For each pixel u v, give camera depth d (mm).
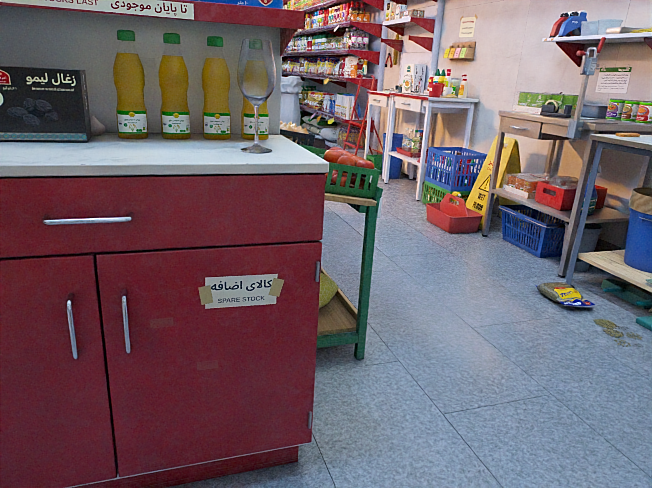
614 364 1848
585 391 1676
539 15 3290
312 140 2249
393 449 1371
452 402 1582
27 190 858
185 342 1044
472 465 1330
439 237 3194
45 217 865
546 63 3254
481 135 3948
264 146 1167
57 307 939
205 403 1107
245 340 1086
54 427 1016
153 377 1047
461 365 1788
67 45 1165
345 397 1578
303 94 7445
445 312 2183
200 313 1032
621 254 2501
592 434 1472
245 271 1032
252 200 987
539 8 3287
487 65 3830
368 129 5087
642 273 2263
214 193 959
